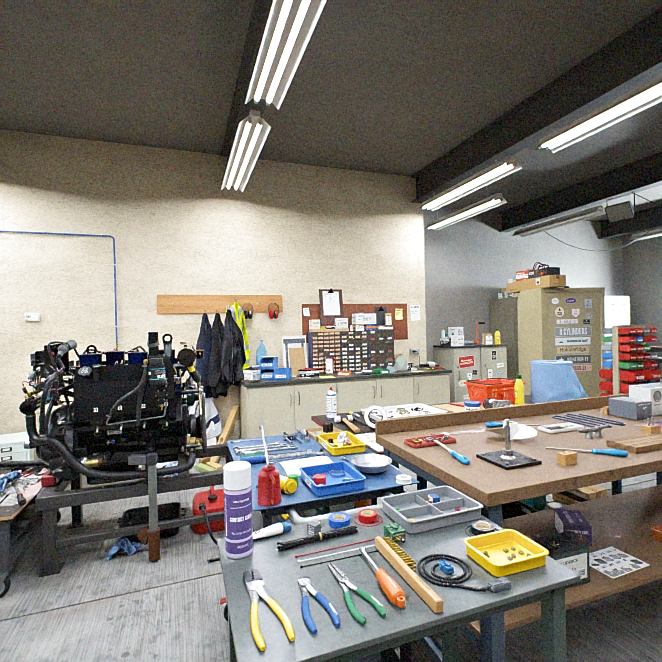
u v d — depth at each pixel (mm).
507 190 6275
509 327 6976
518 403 2788
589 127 3278
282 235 5000
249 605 794
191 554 2557
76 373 2477
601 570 1559
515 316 6845
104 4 2544
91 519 3072
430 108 3853
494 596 803
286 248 5016
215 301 4716
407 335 5566
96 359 2611
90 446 2582
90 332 4308
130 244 4438
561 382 2826
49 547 2377
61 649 1811
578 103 3323
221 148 4593
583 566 1482
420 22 2758
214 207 4733
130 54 3006
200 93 3520
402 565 870
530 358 5818
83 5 2547
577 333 5650
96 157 4331
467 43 2975
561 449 1547
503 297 7162
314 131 4248
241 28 2773
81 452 2492
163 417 2601
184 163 4624
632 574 1531
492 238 7469
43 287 4169
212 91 3495
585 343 5666
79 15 2627
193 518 2653
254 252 4885
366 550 979
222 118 3944
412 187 5608
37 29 2738
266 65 2408
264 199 4927
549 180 5878
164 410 2567
